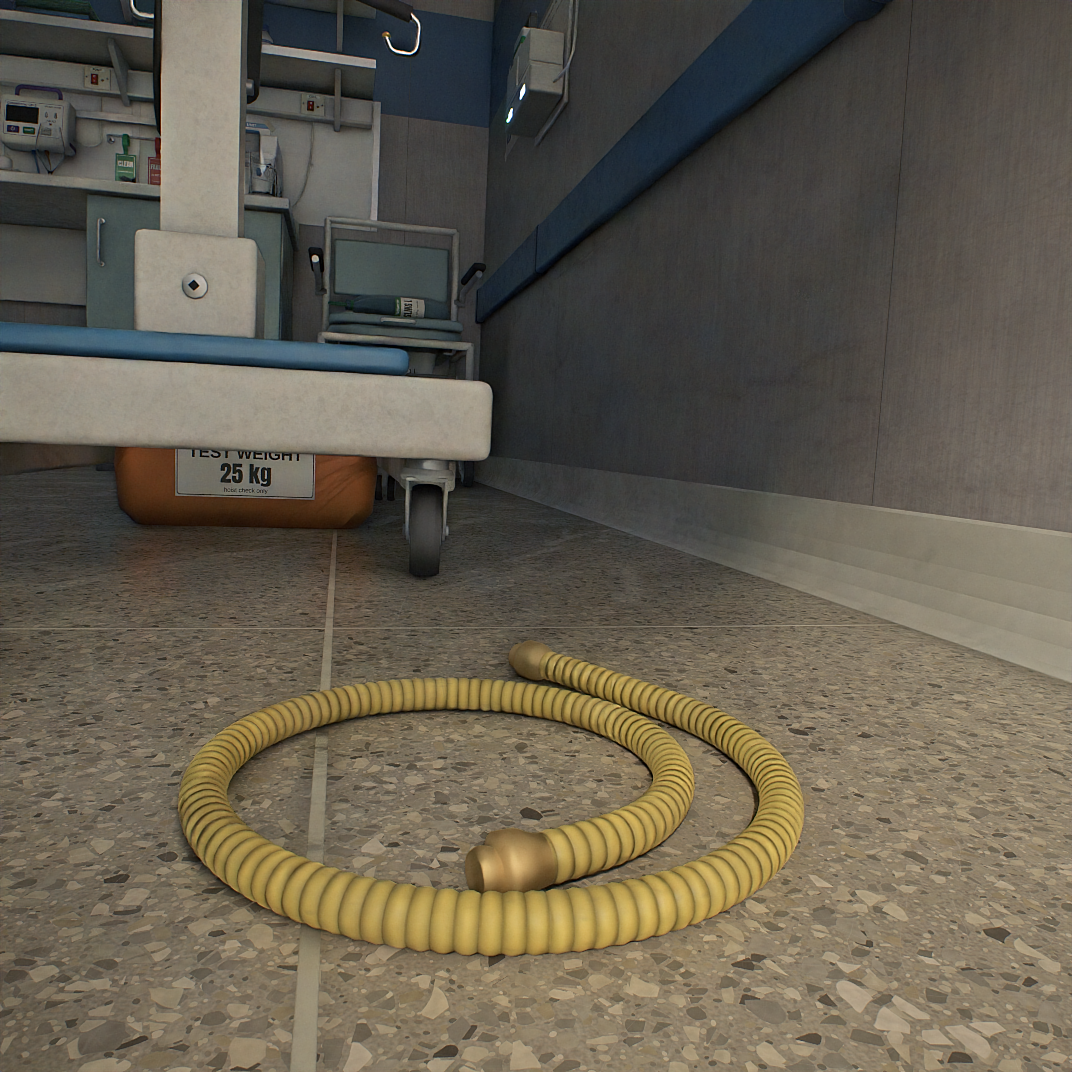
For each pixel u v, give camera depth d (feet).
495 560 3.389
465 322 10.934
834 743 1.391
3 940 0.746
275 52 9.116
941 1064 0.648
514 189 8.975
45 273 9.565
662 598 2.697
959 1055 0.658
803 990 0.736
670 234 4.623
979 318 2.347
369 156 10.389
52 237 9.538
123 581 2.532
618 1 5.598
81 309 9.846
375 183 10.436
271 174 8.475
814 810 1.121
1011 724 1.534
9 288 9.495
